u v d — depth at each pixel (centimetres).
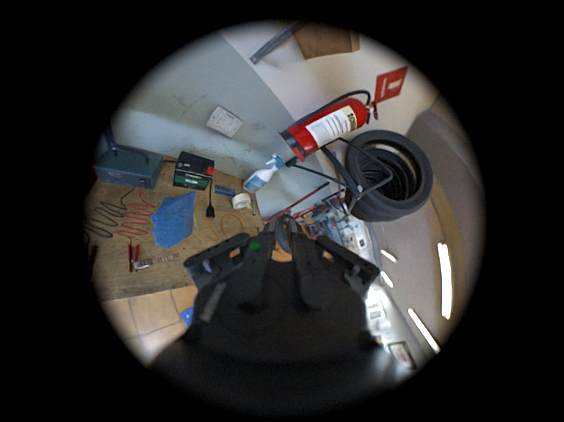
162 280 10.3
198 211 28.0
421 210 53.4
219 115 16.2
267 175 49.8
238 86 10.7
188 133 16.9
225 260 6.0
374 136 31.2
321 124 22.3
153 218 12.0
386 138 26.9
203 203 30.8
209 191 34.7
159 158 11.9
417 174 21.1
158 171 13.6
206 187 31.4
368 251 422.0
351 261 5.1
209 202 32.6
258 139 35.2
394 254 158.5
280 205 118.4
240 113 20.3
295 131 26.3
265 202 99.1
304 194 110.1
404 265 109.5
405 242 104.4
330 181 96.4
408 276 90.9
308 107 23.2
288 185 83.3
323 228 348.7
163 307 21.6
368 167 64.3
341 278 5.2
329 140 28.1
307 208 164.5
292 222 11.4
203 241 26.2
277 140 38.8
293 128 26.3
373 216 50.8
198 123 16.0
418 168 20.6
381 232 231.8
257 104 18.9
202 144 24.6
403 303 91.2
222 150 32.8
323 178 87.2
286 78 11.2
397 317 86.9
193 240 23.2
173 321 21.2
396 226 132.0
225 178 45.0
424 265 50.5
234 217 42.0
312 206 162.8
